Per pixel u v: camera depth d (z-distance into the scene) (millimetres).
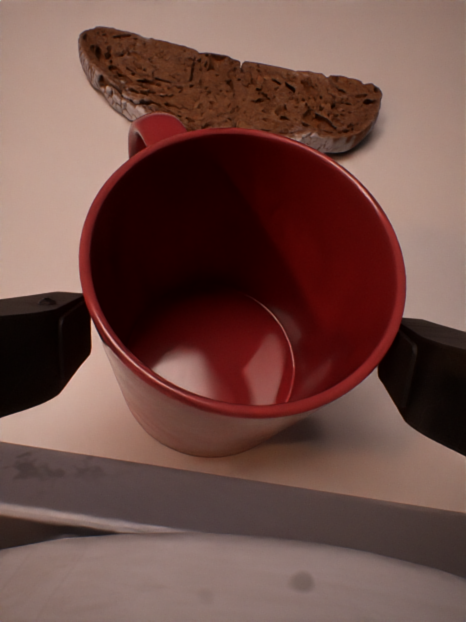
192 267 186
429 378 93
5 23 263
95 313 93
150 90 241
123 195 115
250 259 179
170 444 161
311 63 287
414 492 181
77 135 235
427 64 303
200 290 203
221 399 182
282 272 174
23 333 90
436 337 95
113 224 117
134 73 244
